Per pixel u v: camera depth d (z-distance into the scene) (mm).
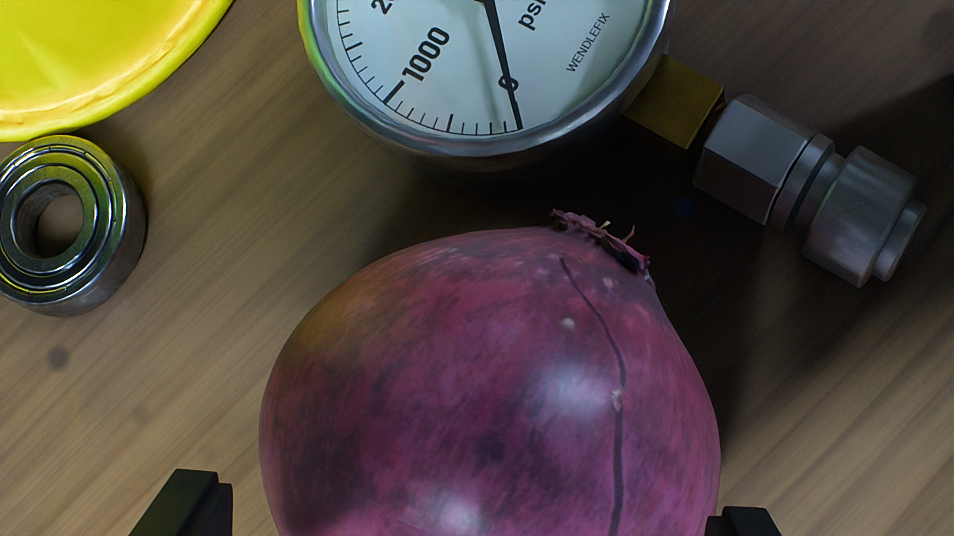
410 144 266
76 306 297
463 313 221
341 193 301
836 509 275
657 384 227
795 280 284
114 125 311
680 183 291
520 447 214
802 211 269
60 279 294
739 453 279
